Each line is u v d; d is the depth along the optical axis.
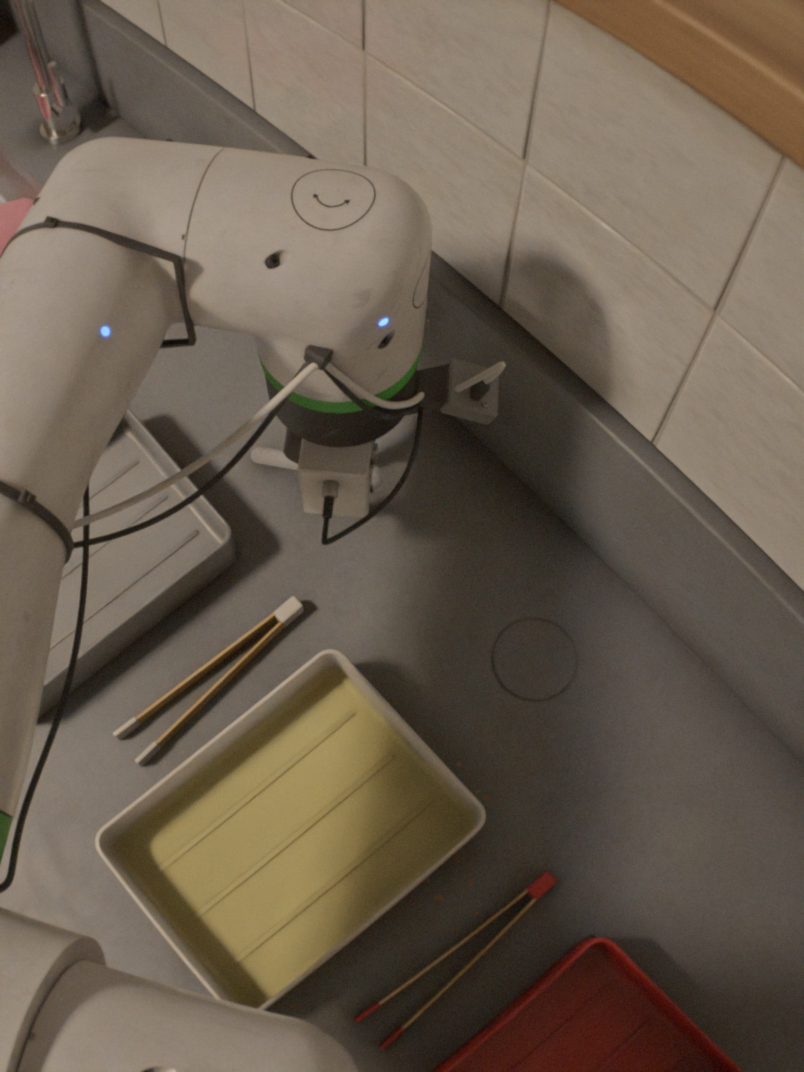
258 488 0.812
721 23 0.193
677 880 0.677
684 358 0.558
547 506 0.807
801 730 0.680
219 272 0.473
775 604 0.611
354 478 0.644
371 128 0.664
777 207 0.419
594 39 0.437
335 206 0.461
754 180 0.419
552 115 0.505
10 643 0.378
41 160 0.986
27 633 0.390
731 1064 0.572
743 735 0.724
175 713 0.730
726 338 0.515
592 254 0.565
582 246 0.567
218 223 0.463
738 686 0.724
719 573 0.647
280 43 0.675
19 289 0.433
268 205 0.462
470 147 0.588
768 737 0.723
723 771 0.712
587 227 0.551
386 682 0.743
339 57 0.629
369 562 0.785
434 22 0.524
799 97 0.184
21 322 0.425
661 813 0.699
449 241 0.688
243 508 0.804
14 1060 0.274
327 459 0.644
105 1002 0.306
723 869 0.679
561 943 0.658
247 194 0.463
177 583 0.728
